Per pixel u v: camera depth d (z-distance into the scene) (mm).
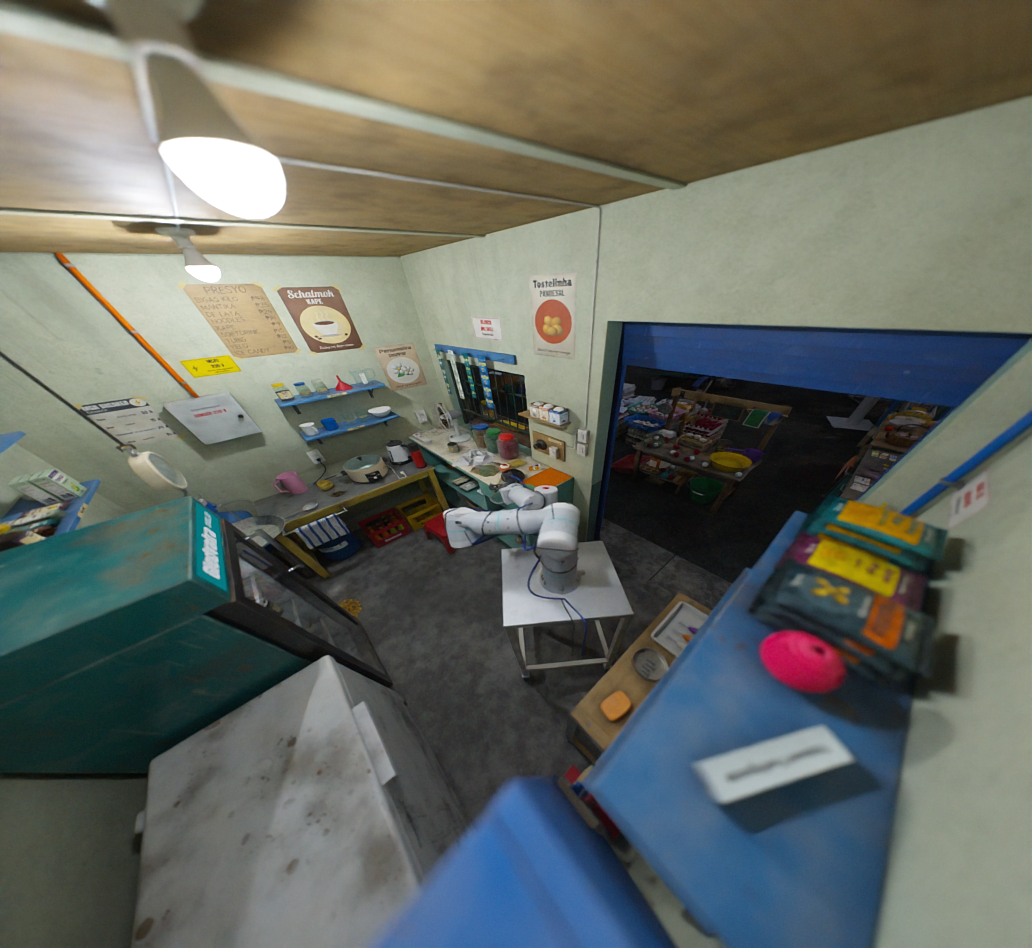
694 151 584
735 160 641
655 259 919
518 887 156
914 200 571
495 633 1811
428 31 283
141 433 1555
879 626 387
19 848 630
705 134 518
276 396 1833
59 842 681
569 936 144
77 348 1307
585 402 1450
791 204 677
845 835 309
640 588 2027
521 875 159
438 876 160
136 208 720
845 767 351
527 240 1187
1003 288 557
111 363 1384
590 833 513
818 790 336
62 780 751
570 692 1528
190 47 231
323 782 777
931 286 609
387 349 2088
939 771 313
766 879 289
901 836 301
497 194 774
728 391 5438
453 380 2406
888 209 595
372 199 756
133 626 668
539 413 1617
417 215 932
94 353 1341
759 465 3267
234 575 870
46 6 240
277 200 299
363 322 1919
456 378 2109
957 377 737
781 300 775
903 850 291
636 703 857
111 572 718
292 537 2351
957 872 247
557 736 1381
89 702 690
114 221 812
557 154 544
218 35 275
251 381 1724
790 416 4346
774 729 383
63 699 655
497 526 1035
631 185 765
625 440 3951
